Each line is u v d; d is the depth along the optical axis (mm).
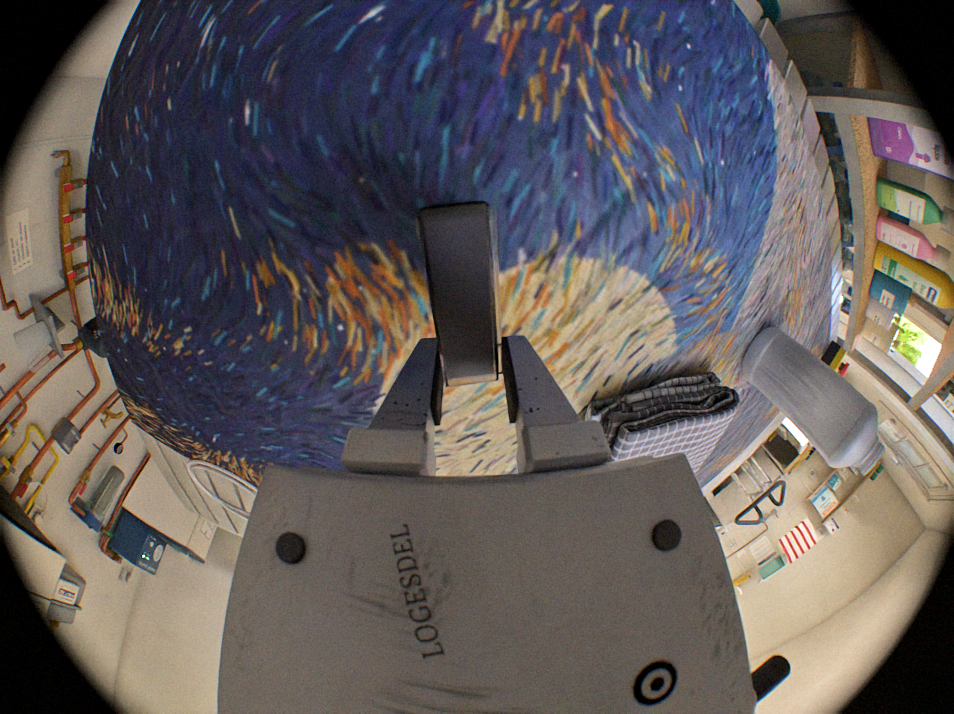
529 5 70
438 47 86
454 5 69
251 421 210
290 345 173
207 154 88
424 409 71
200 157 87
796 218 147
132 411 181
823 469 1059
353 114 102
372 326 175
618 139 122
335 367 189
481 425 240
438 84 100
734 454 450
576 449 59
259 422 211
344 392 202
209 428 210
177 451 230
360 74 89
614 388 237
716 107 100
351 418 218
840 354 278
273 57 67
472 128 117
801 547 802
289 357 178
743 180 132
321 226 134
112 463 411
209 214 110
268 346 171
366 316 170
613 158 129
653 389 223
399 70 92
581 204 146
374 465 56
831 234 158
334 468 258
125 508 419
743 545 1495
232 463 246
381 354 188
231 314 151
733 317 211
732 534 1673
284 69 75
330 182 122
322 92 90
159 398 178
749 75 74
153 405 182
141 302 122
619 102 108
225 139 88
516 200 142
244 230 124
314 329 170
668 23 65
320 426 221
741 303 202
